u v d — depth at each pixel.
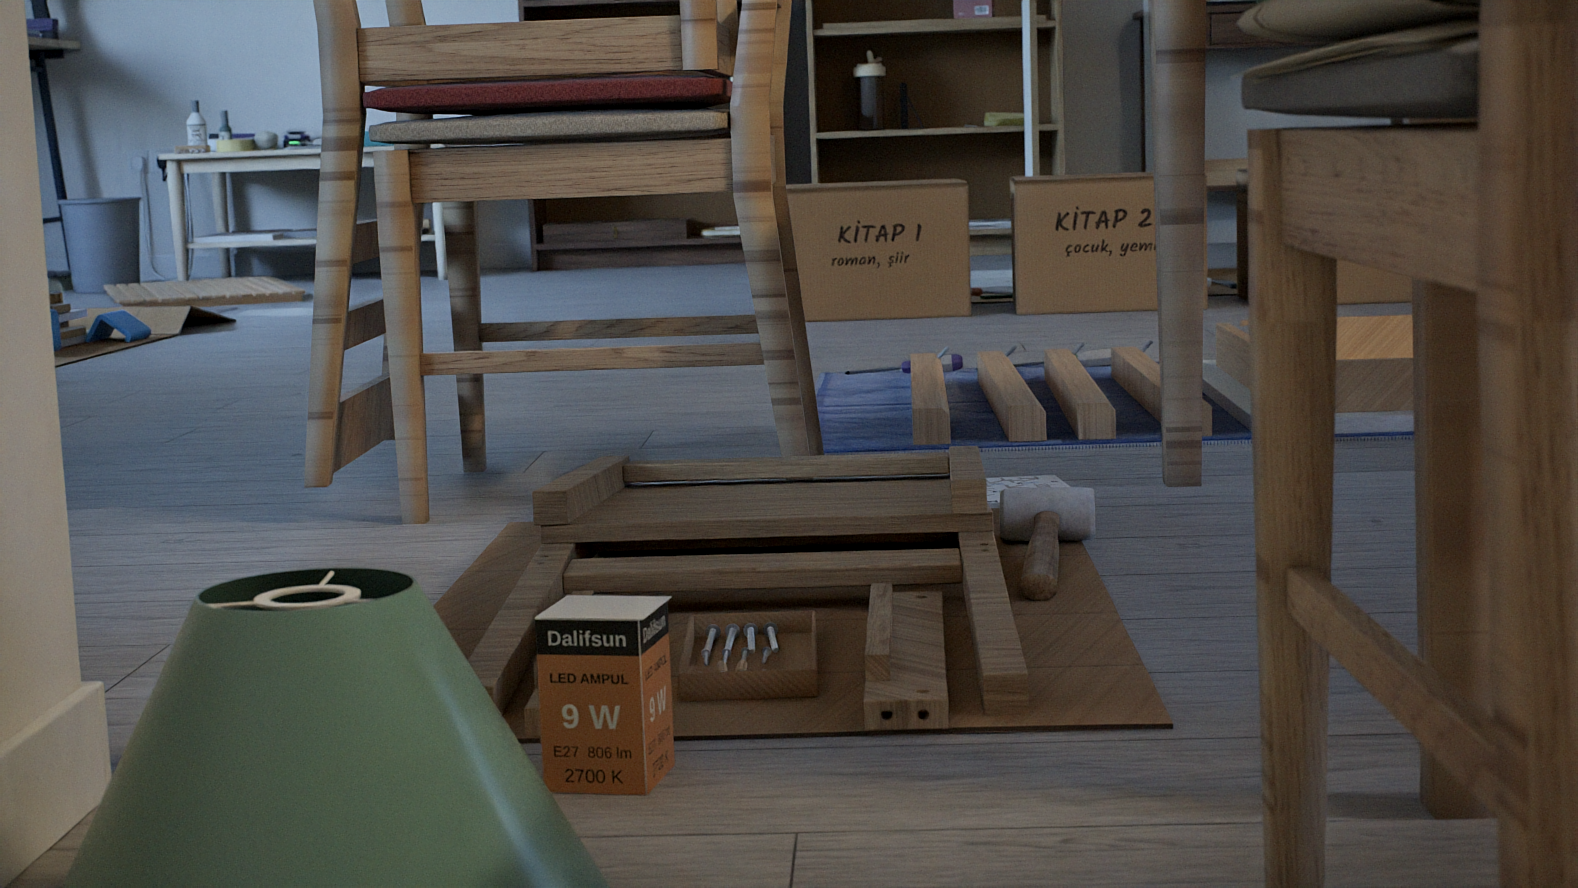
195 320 5.651
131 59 7.546
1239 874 1.298
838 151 7.475
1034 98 5.856
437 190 2.531
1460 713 0.896
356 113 2.516
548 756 1.505
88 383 4.290
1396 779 1.470
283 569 2.338
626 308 5.638
